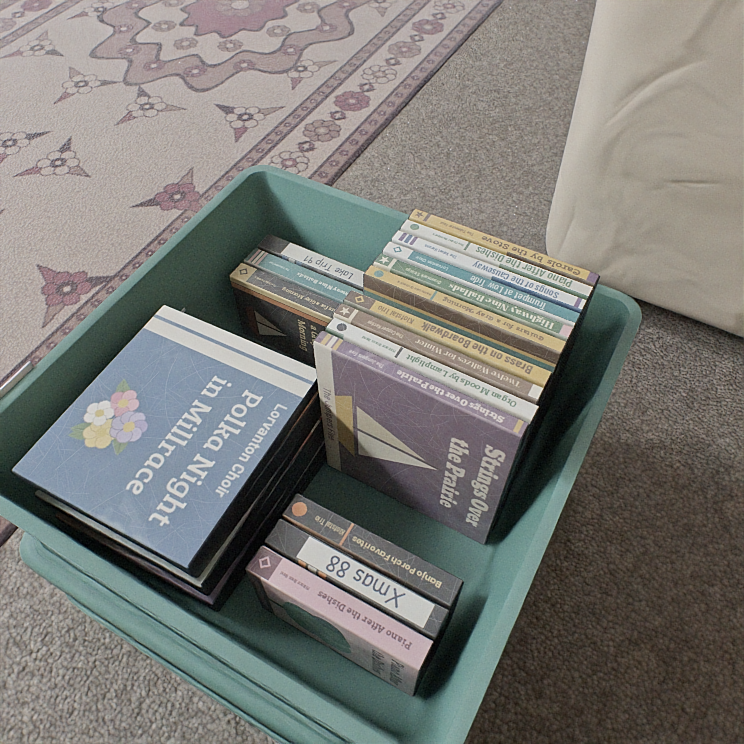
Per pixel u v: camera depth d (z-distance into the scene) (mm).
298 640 411
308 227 525
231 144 907
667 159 530
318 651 407
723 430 643
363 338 368
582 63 1040
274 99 971
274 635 412
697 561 566
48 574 441
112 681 513
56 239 798
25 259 778
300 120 939
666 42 449
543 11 1141
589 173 585
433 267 400
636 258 630
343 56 1041
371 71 1014
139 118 946
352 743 379
